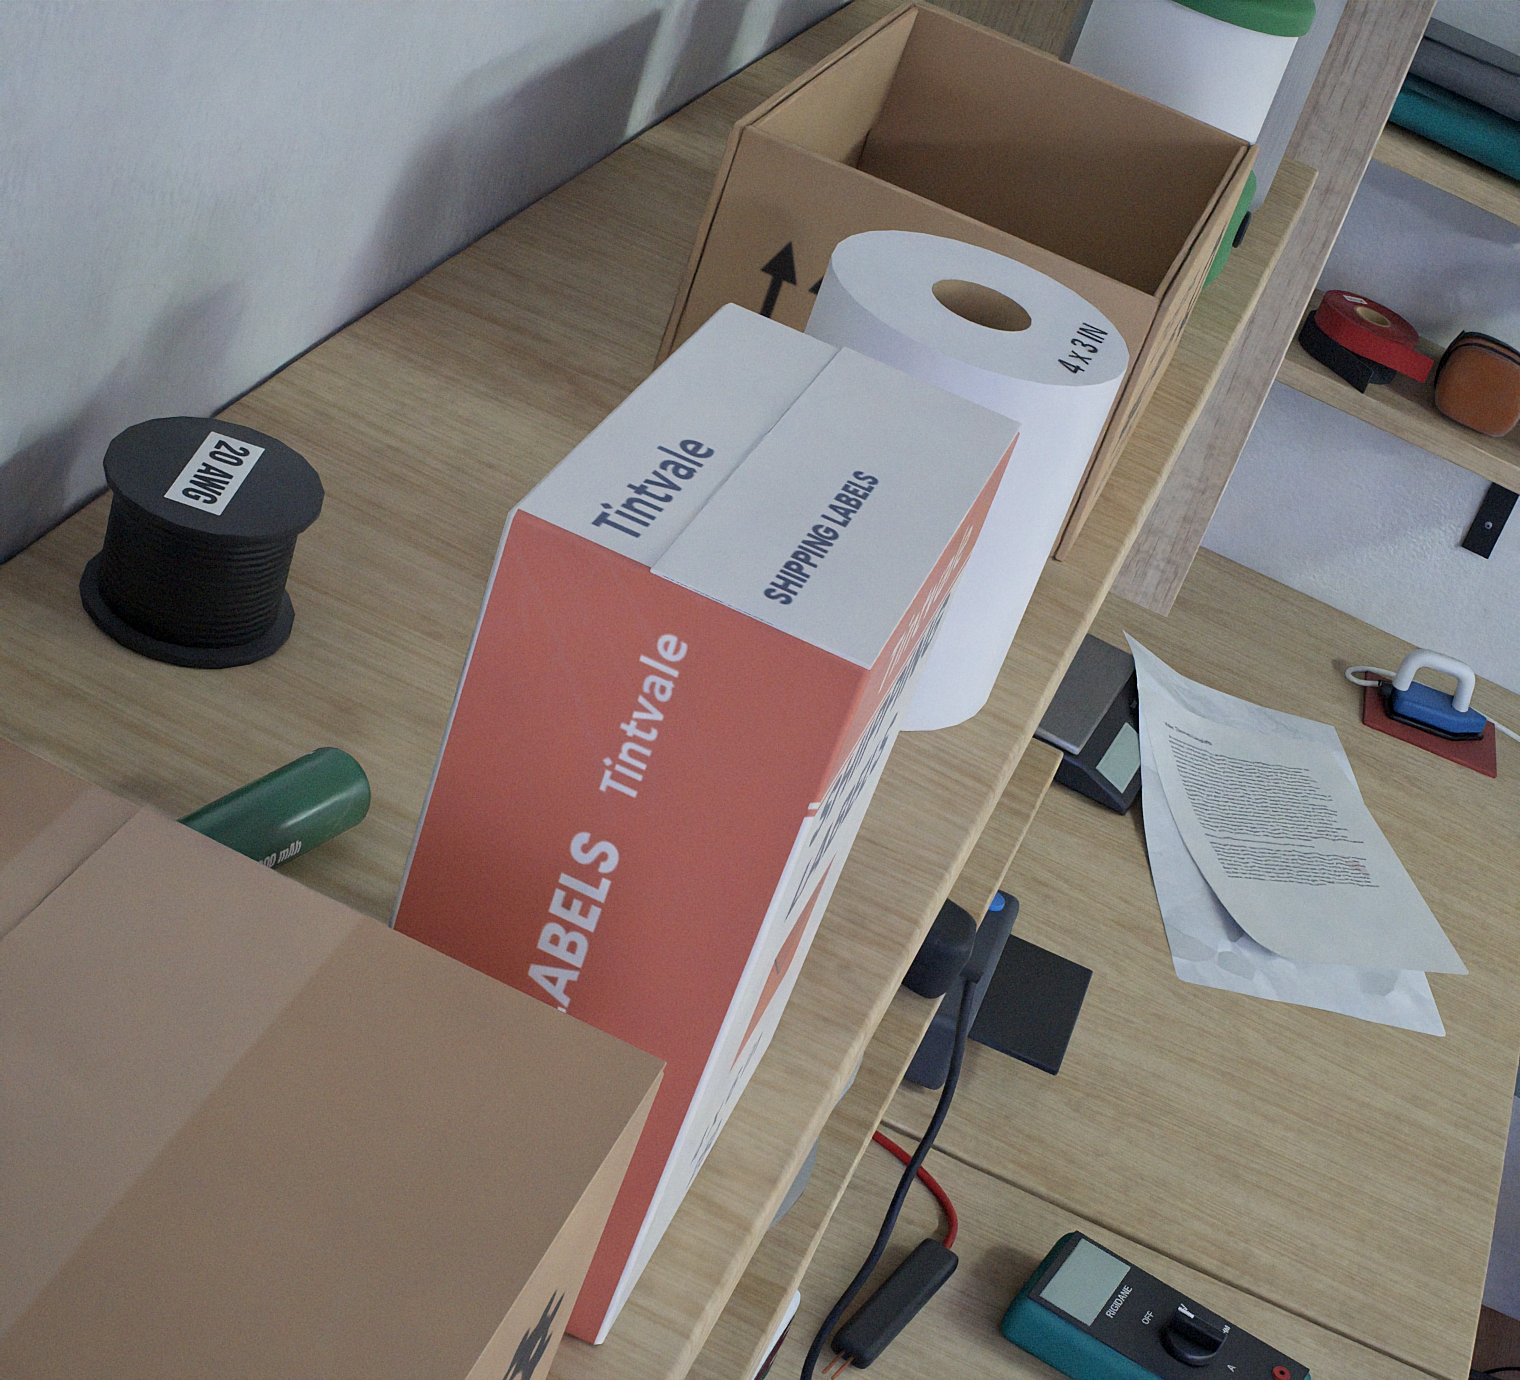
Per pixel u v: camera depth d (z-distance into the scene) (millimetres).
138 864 375
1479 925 1976
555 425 748
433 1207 336
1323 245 1271
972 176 932
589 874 409
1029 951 1684
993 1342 1435
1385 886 1979
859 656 378
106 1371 295
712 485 410
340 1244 326
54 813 379
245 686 595
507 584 390
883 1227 1216
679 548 389
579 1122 359
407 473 699
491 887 417
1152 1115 1654
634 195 913
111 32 540
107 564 595
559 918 415
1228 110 946
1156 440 874
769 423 434
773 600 384
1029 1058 1591
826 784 389
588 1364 454
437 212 800
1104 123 907
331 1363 308
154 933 364
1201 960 1817
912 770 653
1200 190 907
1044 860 1865
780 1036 549
